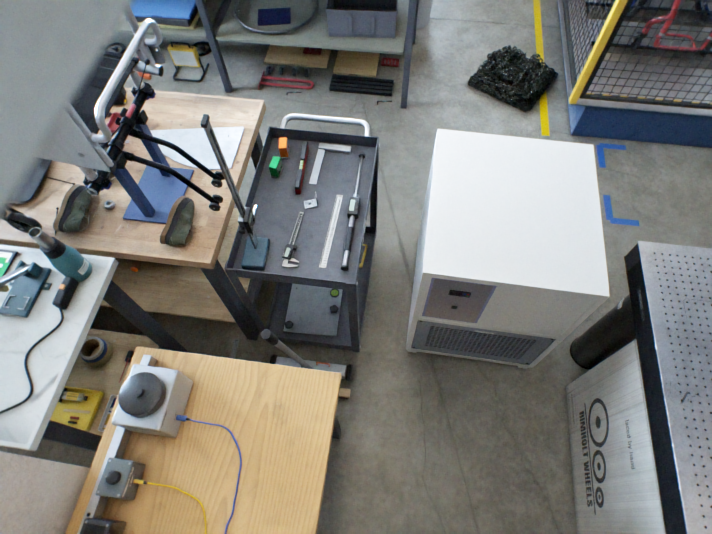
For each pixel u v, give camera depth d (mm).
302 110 3116
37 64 120
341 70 3273
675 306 1508
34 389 1343
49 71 125
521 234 1615
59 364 1377
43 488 1122
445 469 2056
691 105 2659
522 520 1958
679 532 1244
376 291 2473
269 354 2314
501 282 1528
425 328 1991
